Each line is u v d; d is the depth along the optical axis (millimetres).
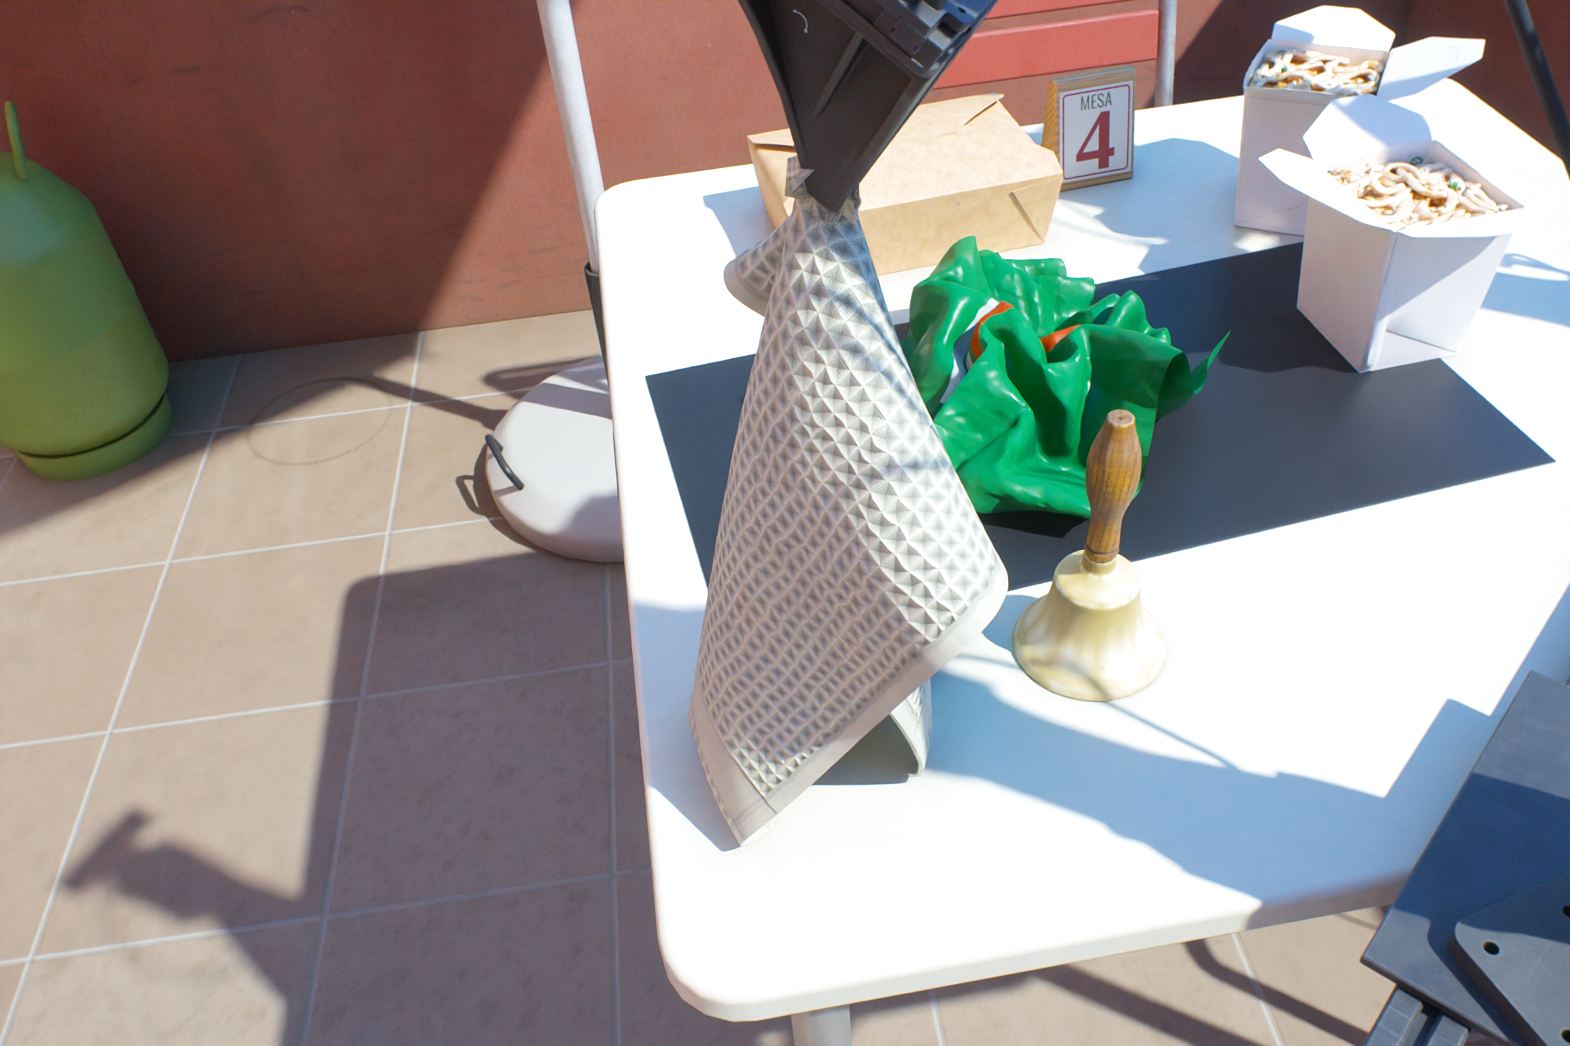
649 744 684
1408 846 606
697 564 783
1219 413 853
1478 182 847
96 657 1811
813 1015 710
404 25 2014
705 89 2140
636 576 779
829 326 459
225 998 1408
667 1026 1348
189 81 2031
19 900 1521
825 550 498
